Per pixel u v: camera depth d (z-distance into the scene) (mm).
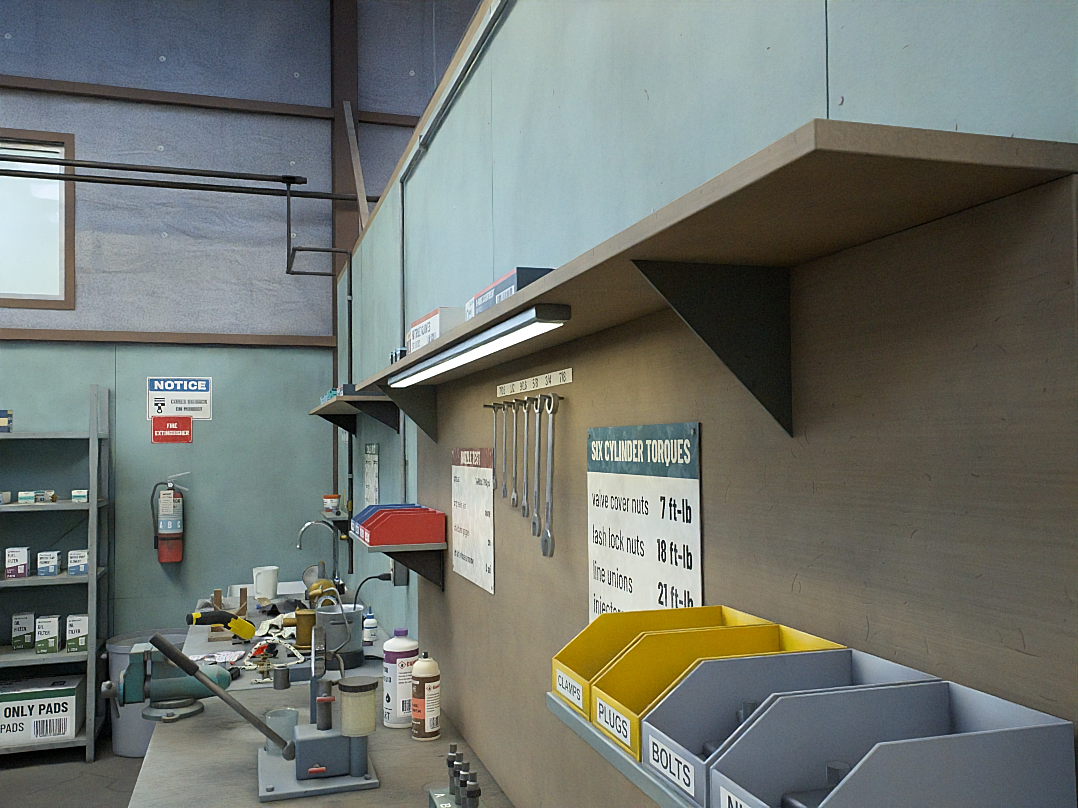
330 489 5721
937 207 664
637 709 839
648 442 1183
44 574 4944
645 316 1201
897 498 736
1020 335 621
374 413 3260
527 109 1779
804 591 859
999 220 638
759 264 865
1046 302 601
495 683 1928
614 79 1358
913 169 570
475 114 2184
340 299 5356
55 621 4947
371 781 1896
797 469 869
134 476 5400
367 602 4154
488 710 1983
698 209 665
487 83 2075
